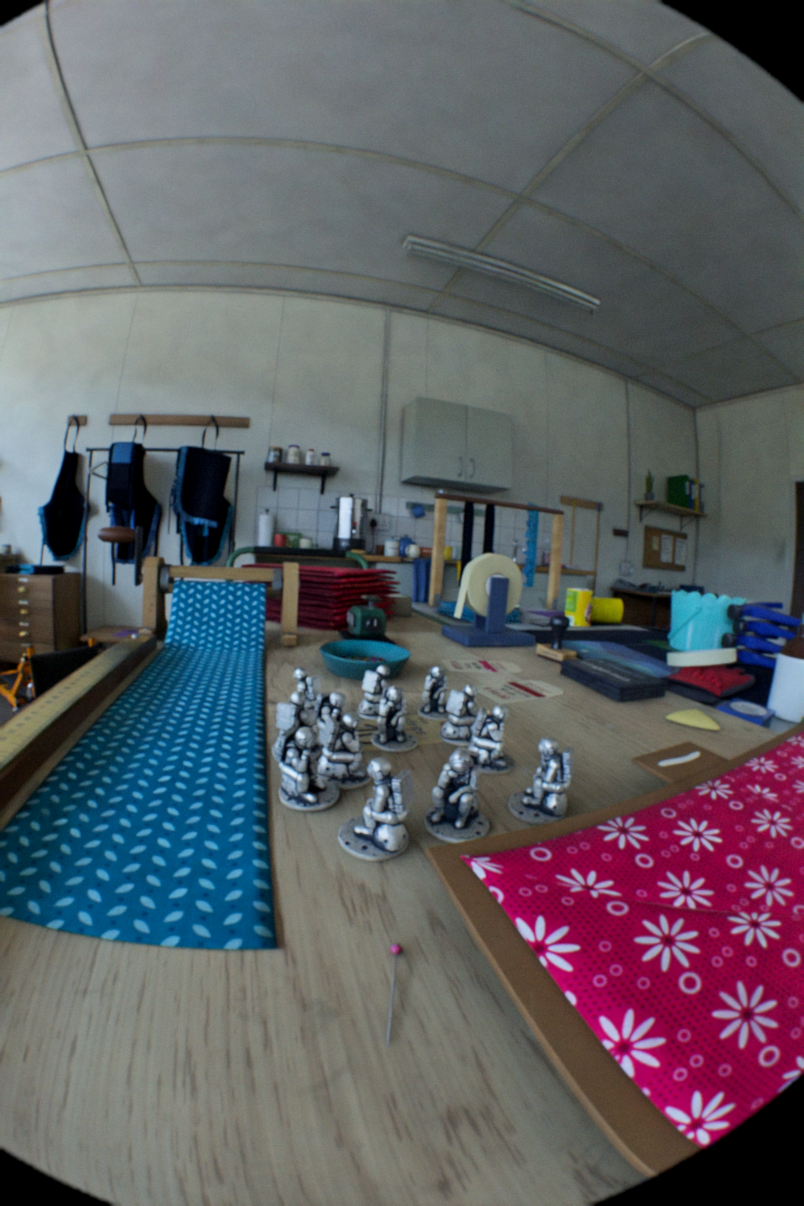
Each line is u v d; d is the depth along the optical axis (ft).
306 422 9.933
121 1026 0.201
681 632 2.479
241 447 9.686
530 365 10.996
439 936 0.364
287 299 9.471
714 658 1.550
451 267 7.971
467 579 1.989
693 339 8.261
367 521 10.356
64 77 1.841
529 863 0.397
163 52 2.074
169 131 3.817
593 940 0.268
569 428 11.443
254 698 1.092
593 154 3.739
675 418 12.435
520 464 11.196
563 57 1.951
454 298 9.257
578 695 1.218
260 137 4.289
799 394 7.889
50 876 0.360
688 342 8.502
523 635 1.964
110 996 0.231
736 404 10.619
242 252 7.662
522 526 11.351
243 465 9.742
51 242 5.971
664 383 11.427
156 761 0.701
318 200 6.013
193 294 8.962
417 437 9.507
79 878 0.374
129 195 5.215
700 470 12.723
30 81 1.549
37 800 0.500
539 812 0.590
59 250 6.342
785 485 9.076
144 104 3.068
